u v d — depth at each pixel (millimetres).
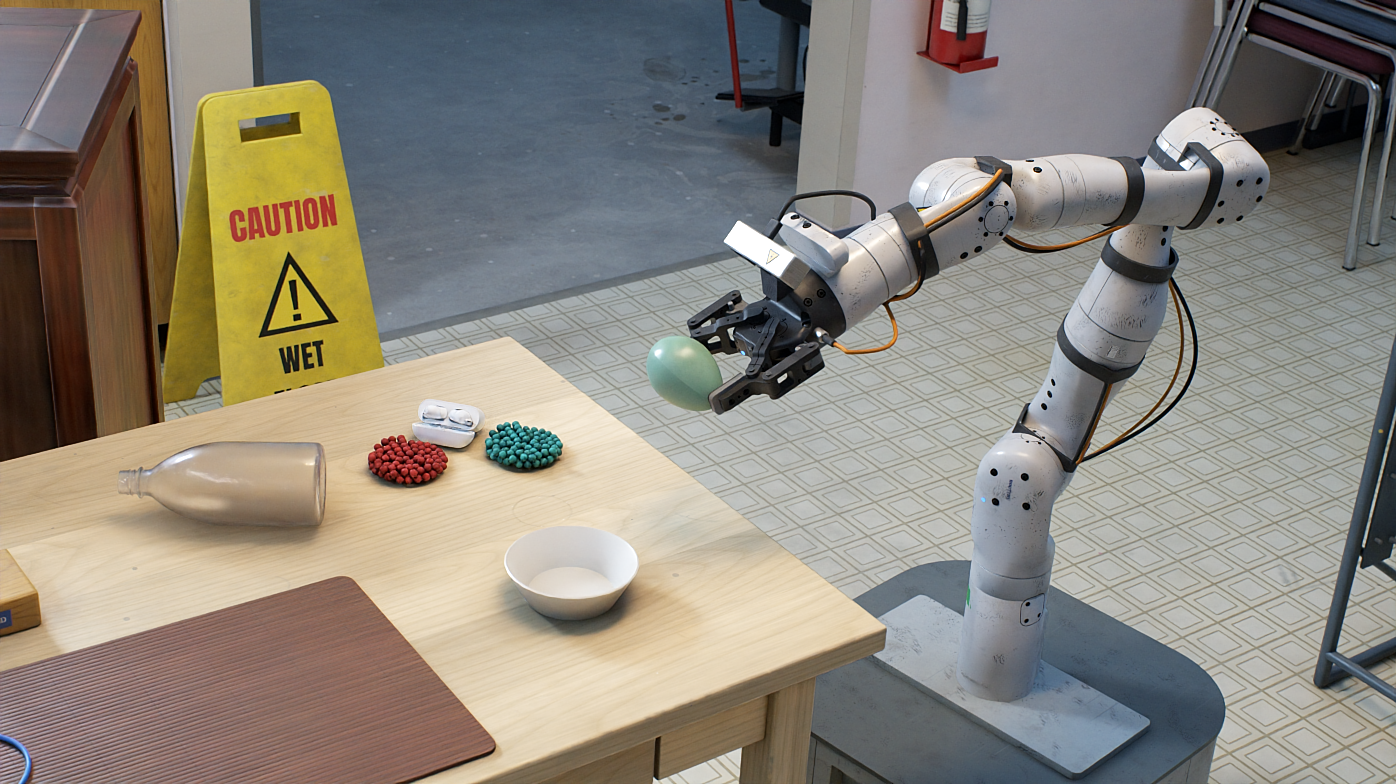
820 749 2354
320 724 1597
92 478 1907
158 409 2486
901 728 2367
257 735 1580
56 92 2058
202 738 1573
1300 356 3977
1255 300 4196
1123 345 2162
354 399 2070
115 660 1655
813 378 3779
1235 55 4452
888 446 3568
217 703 1613
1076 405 2262
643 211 4424
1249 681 3007
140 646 1673
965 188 1872
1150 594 3198
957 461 3536
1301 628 3138
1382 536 2893
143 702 1608
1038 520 2282
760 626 1756
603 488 1944
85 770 1532
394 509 1889
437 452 1967
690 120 4931
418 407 2063
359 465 1956
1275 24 4368
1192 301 4174
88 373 2041
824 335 1823
